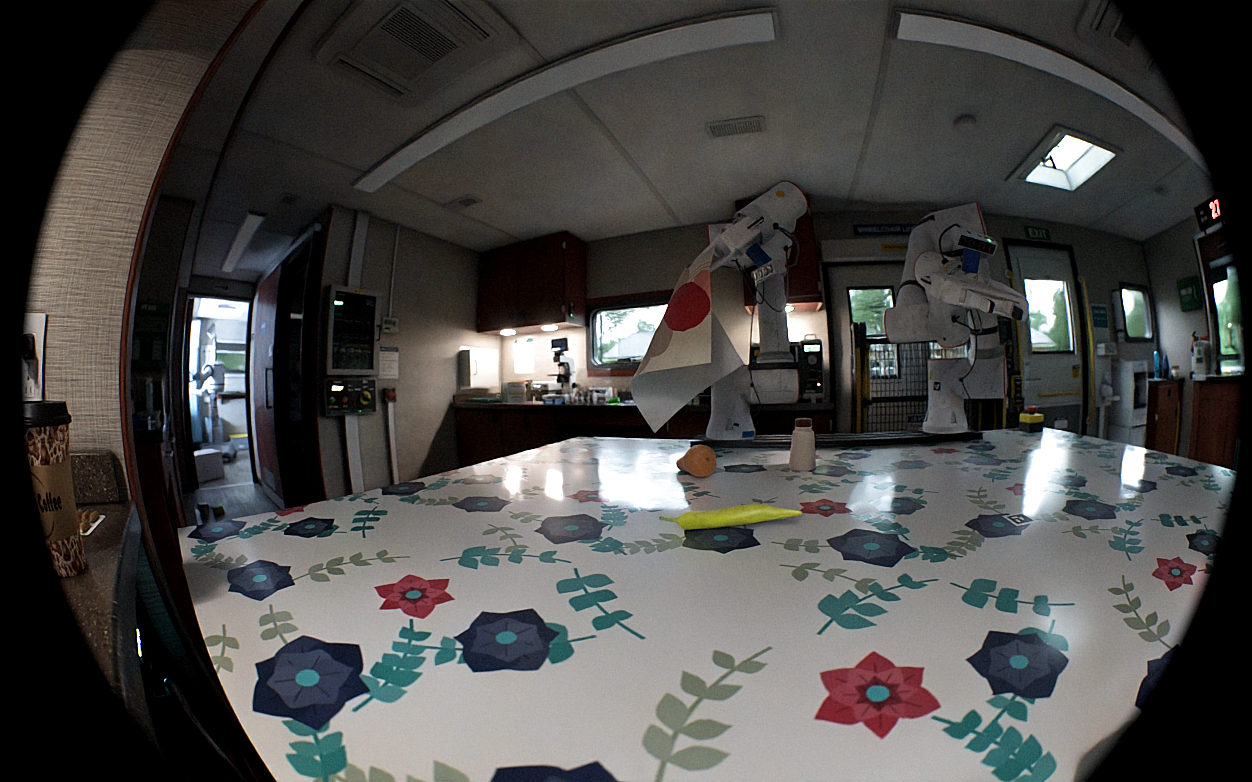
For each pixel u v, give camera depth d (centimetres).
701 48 94.9
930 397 88.3
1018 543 24.1
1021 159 103.9
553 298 269.5
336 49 63.4
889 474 61.9
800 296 206.2
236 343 390.8
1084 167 79.1
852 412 199.6
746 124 141.0
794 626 23.8
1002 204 155.7
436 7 62.7
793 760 11.0
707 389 216.8
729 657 21.3
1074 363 146.7
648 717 16.0
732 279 253.8
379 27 62.2
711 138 154.1
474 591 30.3
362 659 17.0
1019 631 12.7
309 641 16.5
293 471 217.7
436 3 61.4
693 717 15.7
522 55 96.7
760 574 33.4
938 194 171.1
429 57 83.4
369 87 88.2
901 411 211.6
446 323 270.2
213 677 35.7
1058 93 47.6
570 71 106.2
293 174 126.6
